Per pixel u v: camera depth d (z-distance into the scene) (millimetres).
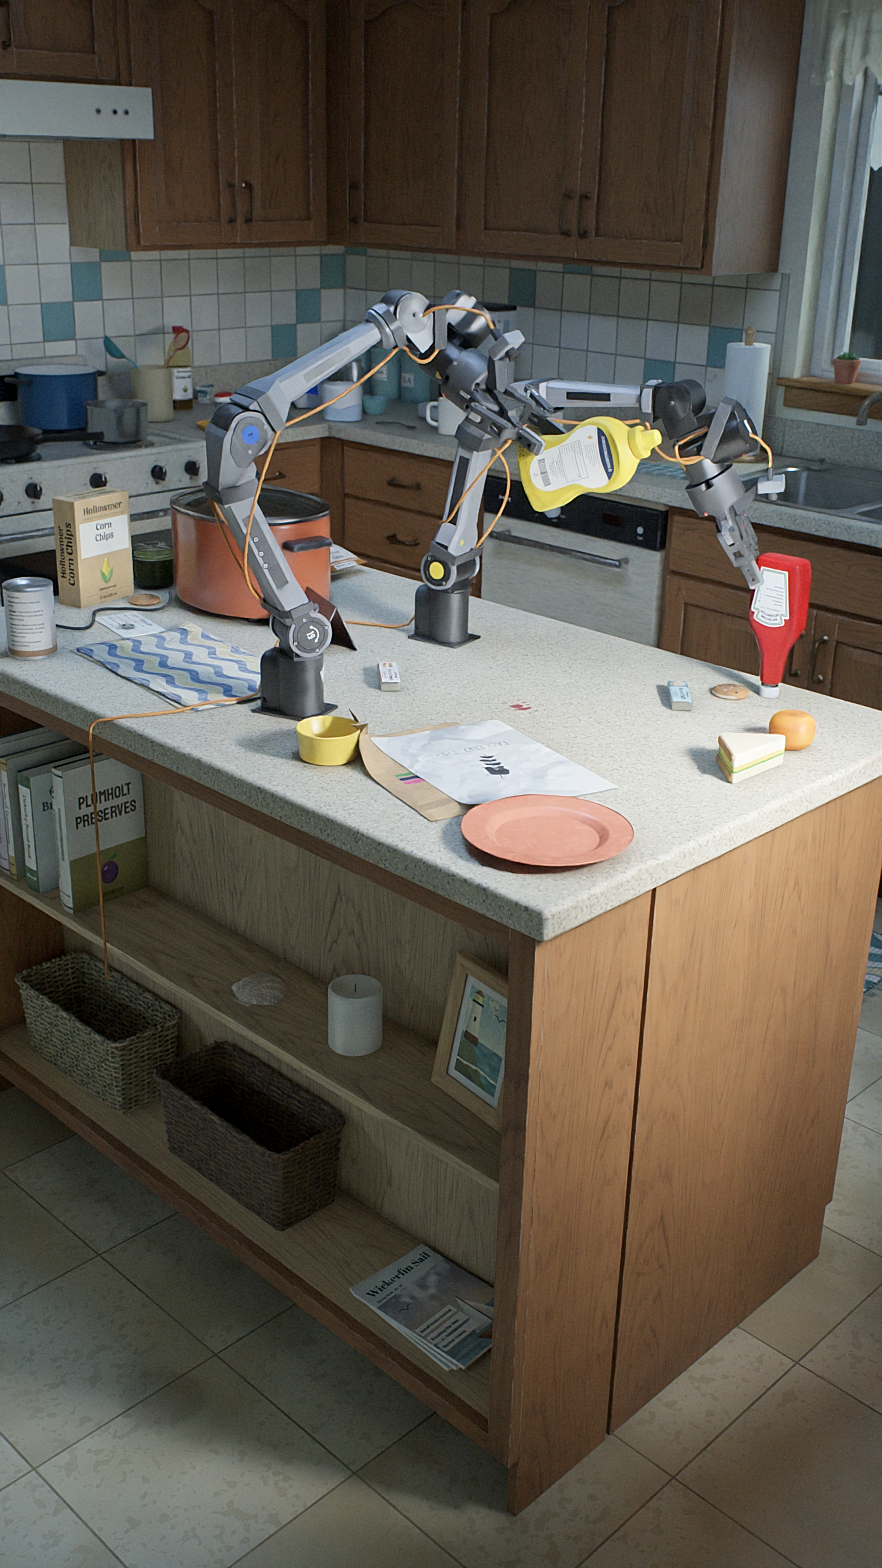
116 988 2726
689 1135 2027
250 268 4878
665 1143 1985
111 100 3889
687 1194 2072
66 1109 2583
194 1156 2424
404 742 2033
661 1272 2083
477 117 4182
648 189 3857
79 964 2789
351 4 4400
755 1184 2219
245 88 4307
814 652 3489
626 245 3946
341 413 4490
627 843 1717
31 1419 2119
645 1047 1876
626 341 4410
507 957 1982
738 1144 2141
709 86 3660
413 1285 2176
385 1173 2306
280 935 2340
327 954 2265
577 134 3964
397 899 2113
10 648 2339
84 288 4478
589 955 1725
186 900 2508
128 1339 2265
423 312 1984
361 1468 2052
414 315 1978
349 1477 2037
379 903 2144
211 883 2441
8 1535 1940
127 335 4630
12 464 3825
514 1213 1789
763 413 4033
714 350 4209
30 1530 1948
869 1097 2899
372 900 2154
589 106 3916
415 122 4347
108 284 4531
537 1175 1780
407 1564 1913
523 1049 1702
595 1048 1792
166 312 4702
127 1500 1995
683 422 2124
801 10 3767
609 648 2456
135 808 2501
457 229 4348
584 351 4528
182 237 4299
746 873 1933
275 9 4308
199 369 4831
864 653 3451
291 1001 2231
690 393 2112
